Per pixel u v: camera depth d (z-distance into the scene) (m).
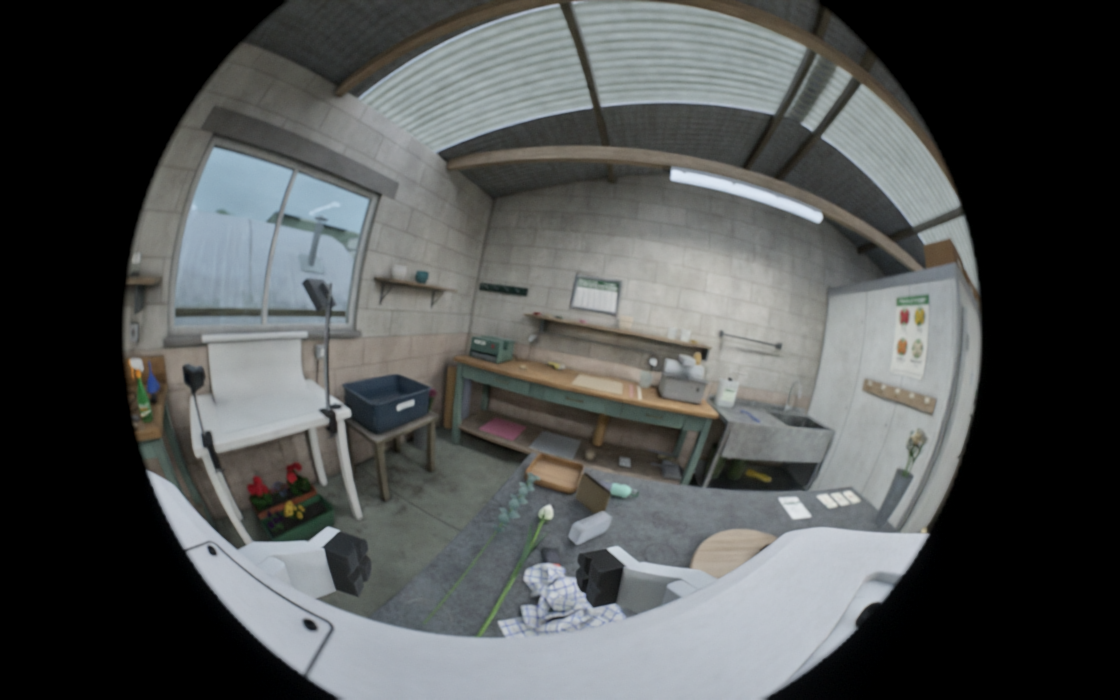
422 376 2.314
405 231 1.780
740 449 1.642
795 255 1.932
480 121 1.525
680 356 2.124
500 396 2.886
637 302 2.457
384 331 1.796
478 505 1.579
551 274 2.687
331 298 0.908
